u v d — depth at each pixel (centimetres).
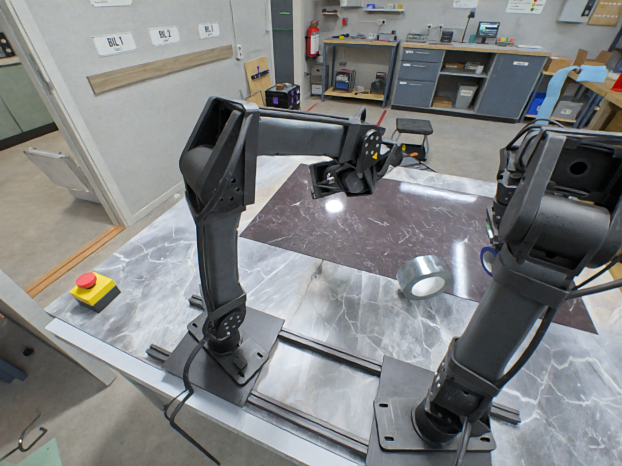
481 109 383.7
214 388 49.7
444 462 41.3
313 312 64.8
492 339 32.3
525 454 43.7
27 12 126.6
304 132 36.0
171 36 204.6
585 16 325.2
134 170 204.1
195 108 246.4
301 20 395.7
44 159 198.4
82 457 103.0
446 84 431.3
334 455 44.4
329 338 59.8
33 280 170.4
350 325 62.2
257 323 59.8
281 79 545.5
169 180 238.5
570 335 59.6
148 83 197.2
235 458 103.4
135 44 180.7
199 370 52.1
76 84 154.9
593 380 52.2
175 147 235.8
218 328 46.5
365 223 89.9
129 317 63.9
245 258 78.4
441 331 60.8
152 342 59.2
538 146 28.8
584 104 383.5
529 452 43.9
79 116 159.5
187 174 32.9
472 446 41.9
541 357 56.0
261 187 107.9
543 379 52.7
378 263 76.3
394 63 437.9
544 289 27.4
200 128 33.3
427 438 42.3
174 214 94.7
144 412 115.2
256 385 52.5
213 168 29.5
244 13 276.2
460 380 35.3
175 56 211.2
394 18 406.5
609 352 56.4
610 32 331.7
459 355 35.3
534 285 27.8
